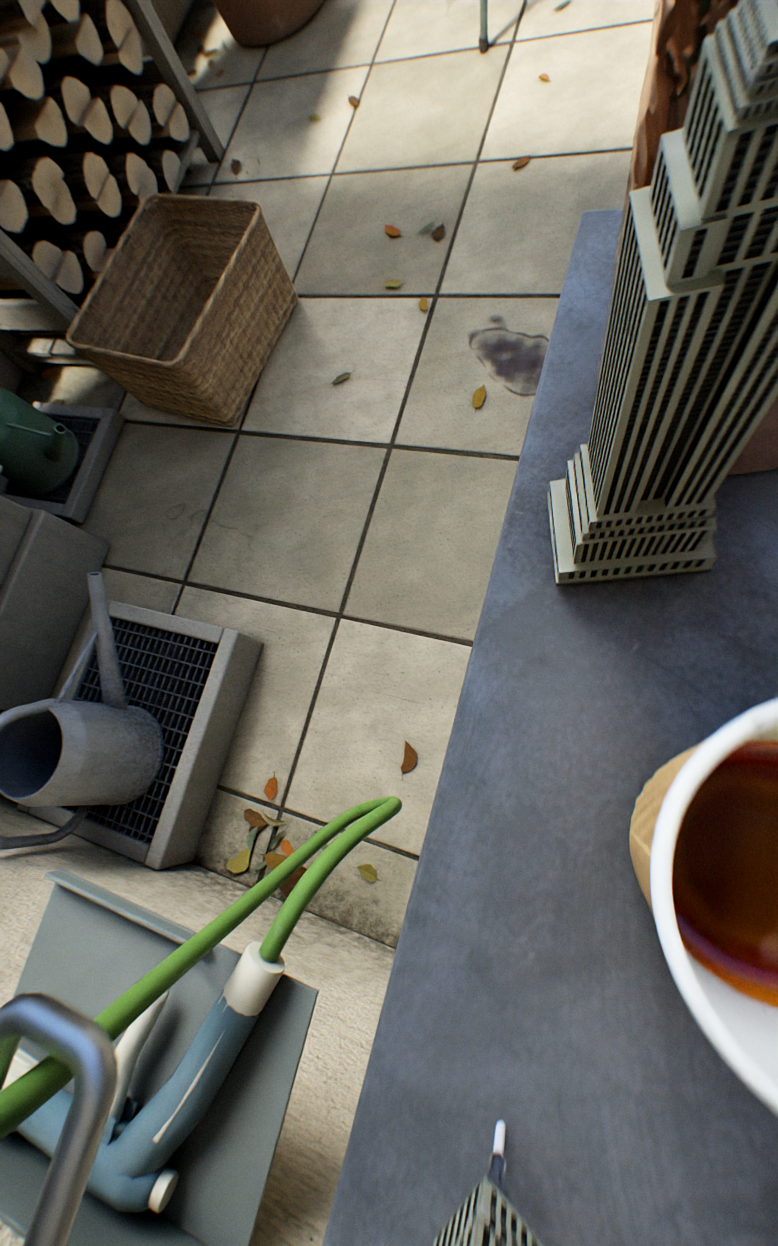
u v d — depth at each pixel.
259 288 1.223
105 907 0.429
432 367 1.205
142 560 1.291
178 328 1.465
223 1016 0.351
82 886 0.429
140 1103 0.383
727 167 0.055
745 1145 0.117
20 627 1.151
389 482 1.159
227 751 1.090
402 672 1.042
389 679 1.045
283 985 0.377
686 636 0.146
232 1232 0.346
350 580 1.126
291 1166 0.432
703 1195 0.117
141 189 1.396
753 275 0.068
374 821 0.439
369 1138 0.136
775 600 0.143
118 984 0.409
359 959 0.839
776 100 0.050
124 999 0.275
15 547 1.127
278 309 1.309
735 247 0.064
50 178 1.174
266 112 1.603
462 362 1.187
